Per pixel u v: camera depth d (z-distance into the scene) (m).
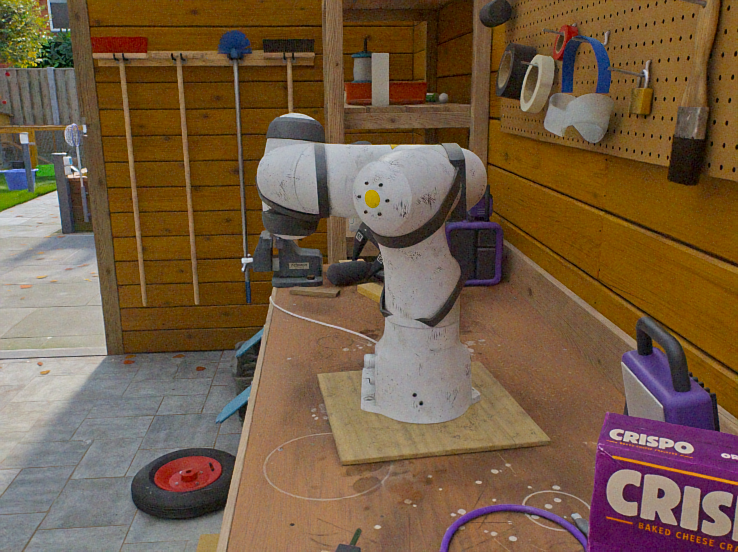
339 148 1.030
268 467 0.908
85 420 3.024
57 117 13.443
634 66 1.034
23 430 2.942
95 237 3.599
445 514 0.804
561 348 1.312
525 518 0.795
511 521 0.790
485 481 0.870
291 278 1.769
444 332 0.988
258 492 0.852
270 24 3.396
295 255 1.763
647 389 0.666
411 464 0.911
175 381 3.416
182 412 3.084
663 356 0.706
